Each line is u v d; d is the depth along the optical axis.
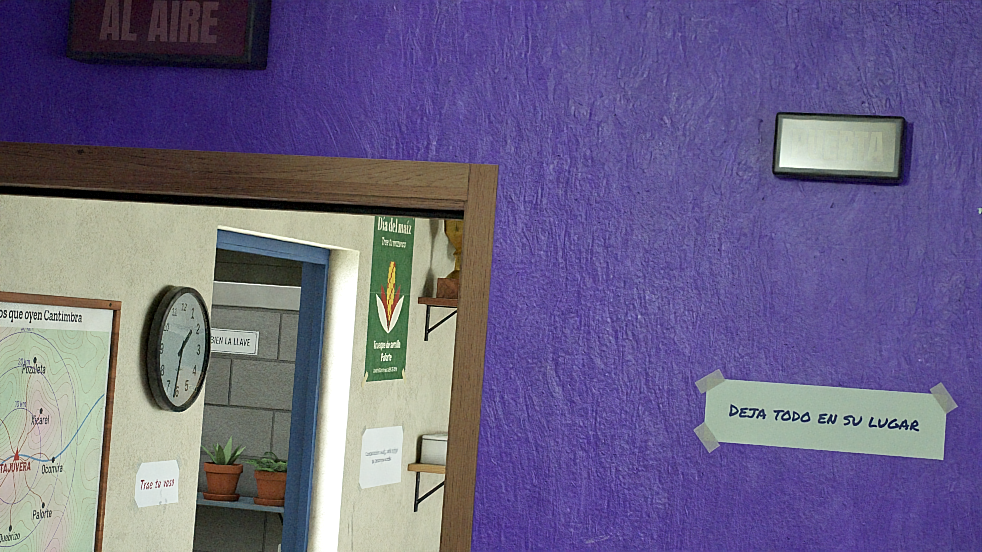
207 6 2.635
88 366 3.658
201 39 2.635
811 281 2.449
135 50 2.661
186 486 4.128
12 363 3.389
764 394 2.457
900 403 2.410
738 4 2.494
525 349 2.548
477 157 2.580
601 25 2.543
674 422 2.488
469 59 2.591
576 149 2.543
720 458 2.469
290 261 16.183
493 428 2.554
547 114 2.557
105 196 2.791
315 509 5.060
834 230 2.445
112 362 3.736
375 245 5.179
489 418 2.556
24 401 3.437
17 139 2.772
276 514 8.135
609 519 2.504
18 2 2.783
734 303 2.475
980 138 2.402
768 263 2.466
